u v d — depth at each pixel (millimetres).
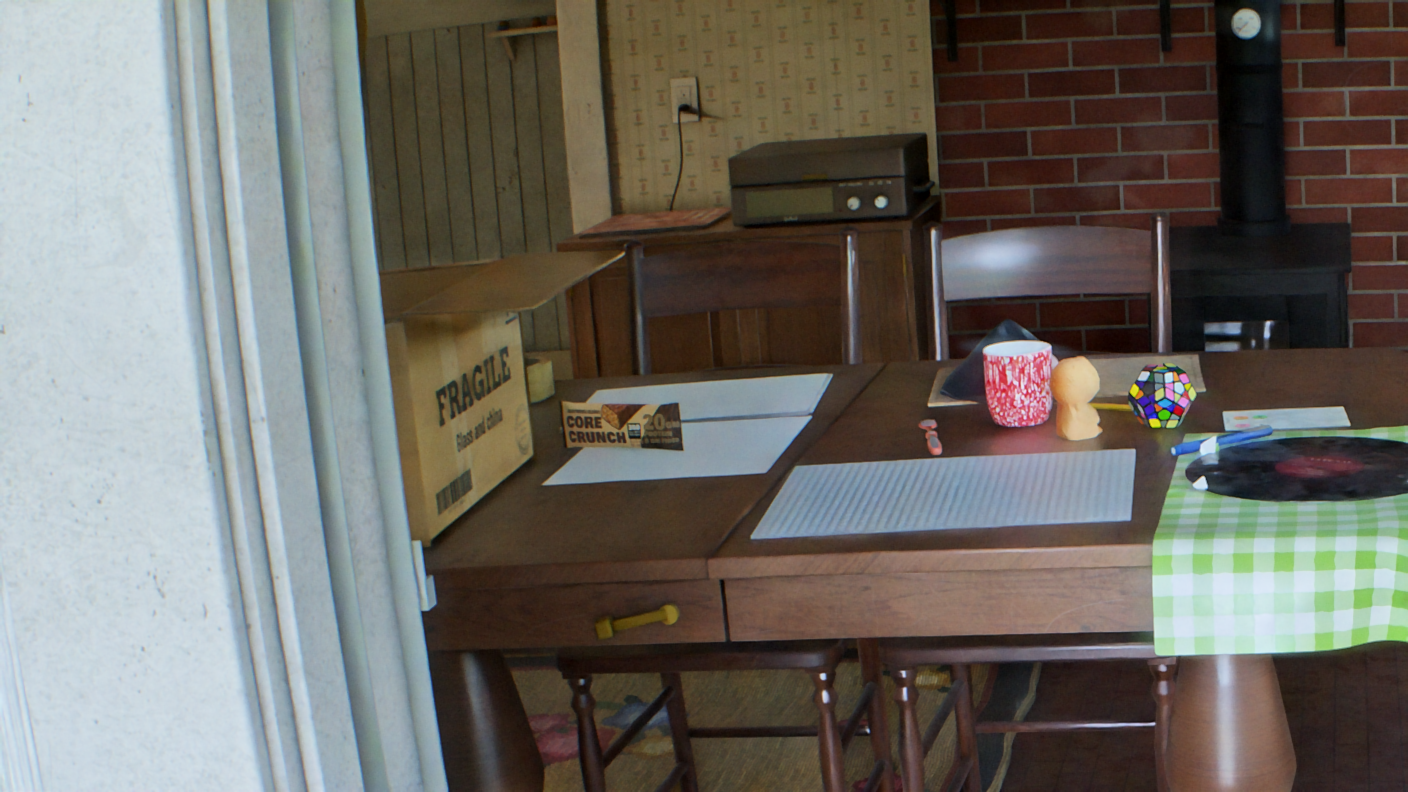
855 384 3082
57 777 1197
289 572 1190
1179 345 4577
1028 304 5338
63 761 1193
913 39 5444
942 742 3936
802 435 2801
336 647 1253
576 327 5252
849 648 4421
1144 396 2723
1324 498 2407
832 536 2349
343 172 1265
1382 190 5211
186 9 1052
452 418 2448
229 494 1150
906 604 2354
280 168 1180
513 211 6808
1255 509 2383
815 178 5113
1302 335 4561
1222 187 4930
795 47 5457
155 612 1157
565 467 2707
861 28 5436
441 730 2848
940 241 3226
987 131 5187
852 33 5442
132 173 1067
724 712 4119
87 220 1076
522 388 2709
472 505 2533
